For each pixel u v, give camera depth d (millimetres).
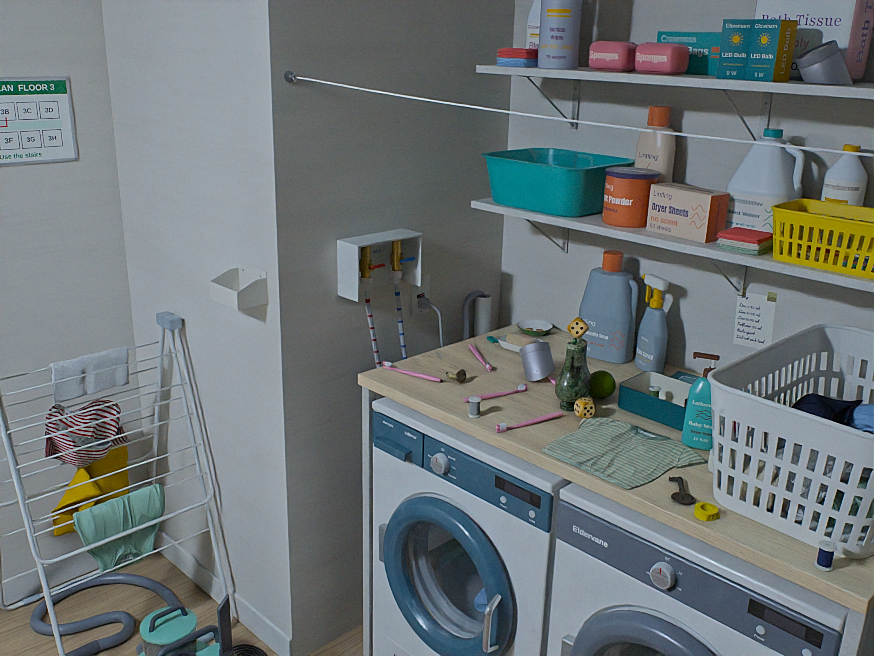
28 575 2752
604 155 2356
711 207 1918
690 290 2269
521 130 2557
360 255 2288
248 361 2318
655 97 2220
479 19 2388
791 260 1787
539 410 2040
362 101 2171
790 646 1511
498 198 2313
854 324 1984
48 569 2796
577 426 1962
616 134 2327
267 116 2008
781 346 1801
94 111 2539
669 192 1993
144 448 2949
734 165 2108
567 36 2082
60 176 2517
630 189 2051
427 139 2364
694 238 1961
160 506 2454
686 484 1719
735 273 2167
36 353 2600
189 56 2196
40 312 2577
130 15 2368
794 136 1989
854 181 1834
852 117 1890
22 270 2508
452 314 2623
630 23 2225
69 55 2449
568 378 2004
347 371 2371
